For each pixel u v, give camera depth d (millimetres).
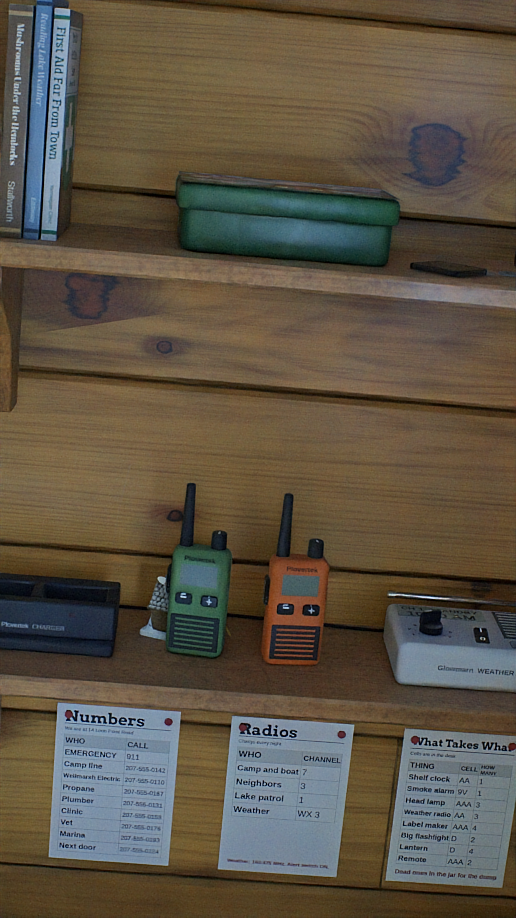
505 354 1467
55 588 1433
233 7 1394
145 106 1399
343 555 1514
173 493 1493
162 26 1382
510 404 1479
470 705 1354
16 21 1214
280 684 1361
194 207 1261
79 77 1391
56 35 1225
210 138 1408
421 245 1438
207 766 1568
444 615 1453
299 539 1509
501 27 1391
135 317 1448
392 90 1401
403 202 1428
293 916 1615
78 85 1349
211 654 1401
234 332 1454
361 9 1382
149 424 1475
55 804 1573
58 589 1433
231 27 1383
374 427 1482
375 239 1284
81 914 1608
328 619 1530
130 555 1515
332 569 1530
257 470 1490
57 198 1258
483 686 1383
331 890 1612
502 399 1478
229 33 1385
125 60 1388
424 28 1392
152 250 1265
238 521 1502
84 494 1491
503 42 1393
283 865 1598
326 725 1558
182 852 1592
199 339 1455
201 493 1494
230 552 1395
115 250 1242
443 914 1619
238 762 1566
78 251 1232
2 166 1242
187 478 1490
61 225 1302
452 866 1603
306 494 1497
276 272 1240
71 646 1379
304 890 1610
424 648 1374
